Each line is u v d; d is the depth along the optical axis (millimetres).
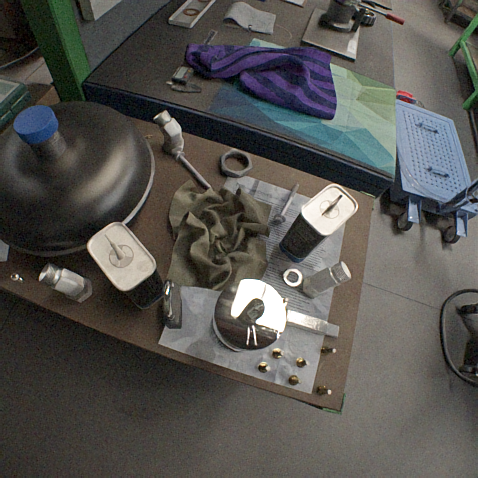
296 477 999
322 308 394
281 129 491
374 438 1087
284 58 494
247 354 358
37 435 934
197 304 375
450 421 1142
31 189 292
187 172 455
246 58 500
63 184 299
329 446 1059
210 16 627
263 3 691
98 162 315
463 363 1261
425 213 1594
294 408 1106
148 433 1004
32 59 615
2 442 897
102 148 323
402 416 1134
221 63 510
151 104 496
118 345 1117
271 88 505
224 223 412
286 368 357
